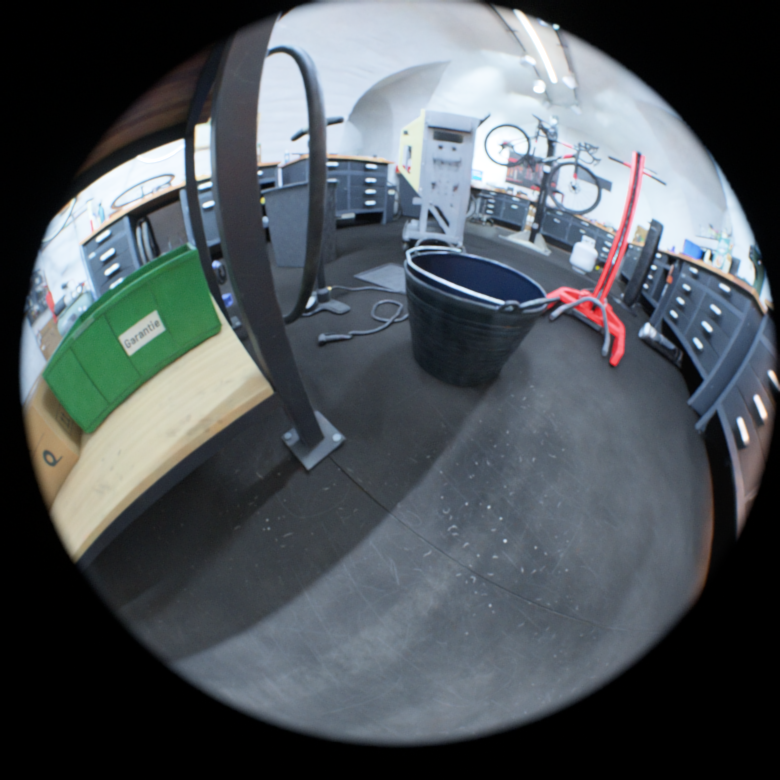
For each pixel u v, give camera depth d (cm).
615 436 44.9
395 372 59.0
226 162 9.2
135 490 11.9
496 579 24.7
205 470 33.8
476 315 38.3
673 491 26.6
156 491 15.1
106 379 15.4
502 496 36.3
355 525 32.0
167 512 23.9
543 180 197.1
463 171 98.6
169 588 11.8
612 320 92.0
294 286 96.6
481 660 12.6
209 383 25.5
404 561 27.9
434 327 45.8
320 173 16.8
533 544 28.6
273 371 25.5
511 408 52.2
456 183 103.1
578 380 61.3
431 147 89.6
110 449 13.1
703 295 45.1
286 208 90.0
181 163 80.3
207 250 48.5
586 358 71.0
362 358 62.1
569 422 49.1
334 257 126.5
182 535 22.1
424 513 34.3
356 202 198.1
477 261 61.6
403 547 29.7
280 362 25.8
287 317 40.5
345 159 154.5
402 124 224.2
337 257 130.5
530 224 353.4
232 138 7.9
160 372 25.7
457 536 31.2
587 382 60.9
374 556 28.3
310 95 9.7
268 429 43.7
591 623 11.6
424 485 38.2
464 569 26.7
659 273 115.9
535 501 35.0
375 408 50.4
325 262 119.2
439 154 90.4
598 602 14.8
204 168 107.1
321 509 33.4
